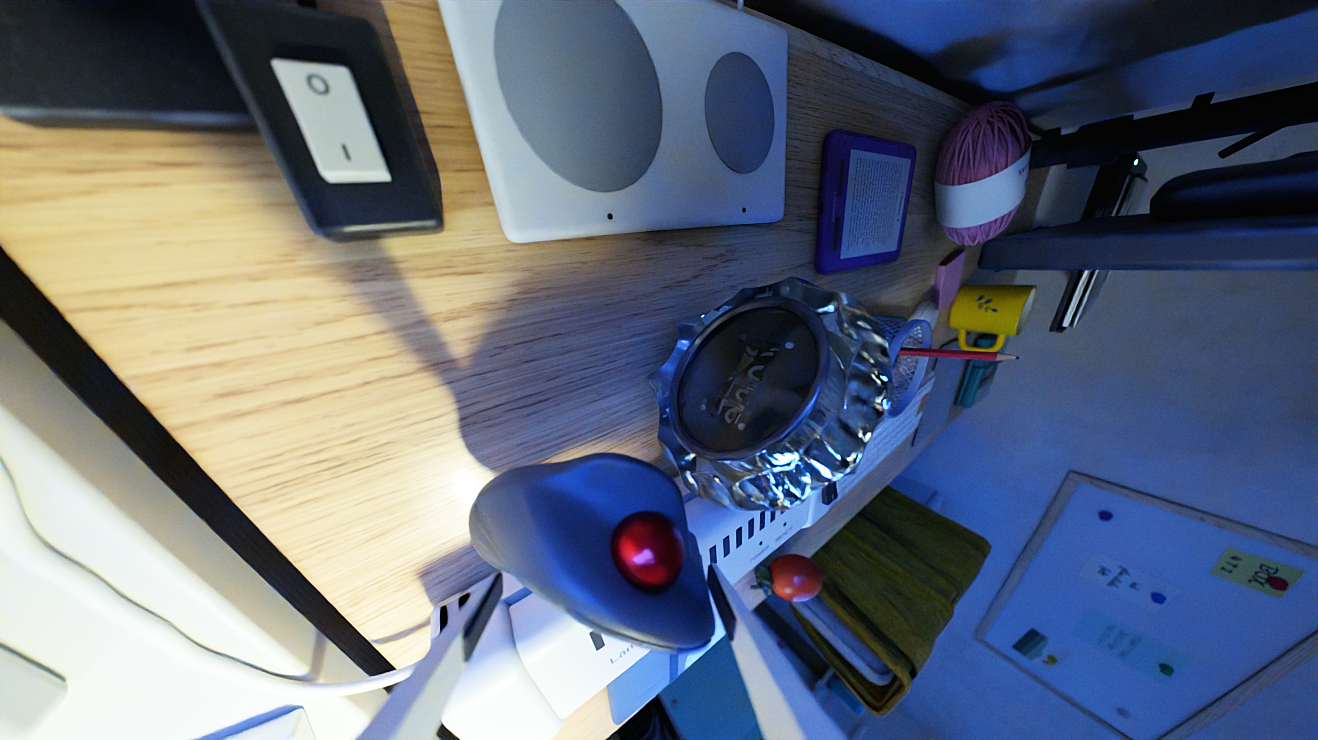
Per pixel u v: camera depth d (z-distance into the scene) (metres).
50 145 0.082
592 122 0.145
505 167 0.133
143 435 0.130
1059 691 0.963
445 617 0.170
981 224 0.359
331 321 0.126
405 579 0.173
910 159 0.316
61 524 0.093
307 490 0.138
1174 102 0.519
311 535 0.143
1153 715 0.798
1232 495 0.608
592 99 0.142
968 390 0.732
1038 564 0.912
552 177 0.144
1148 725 0.812
